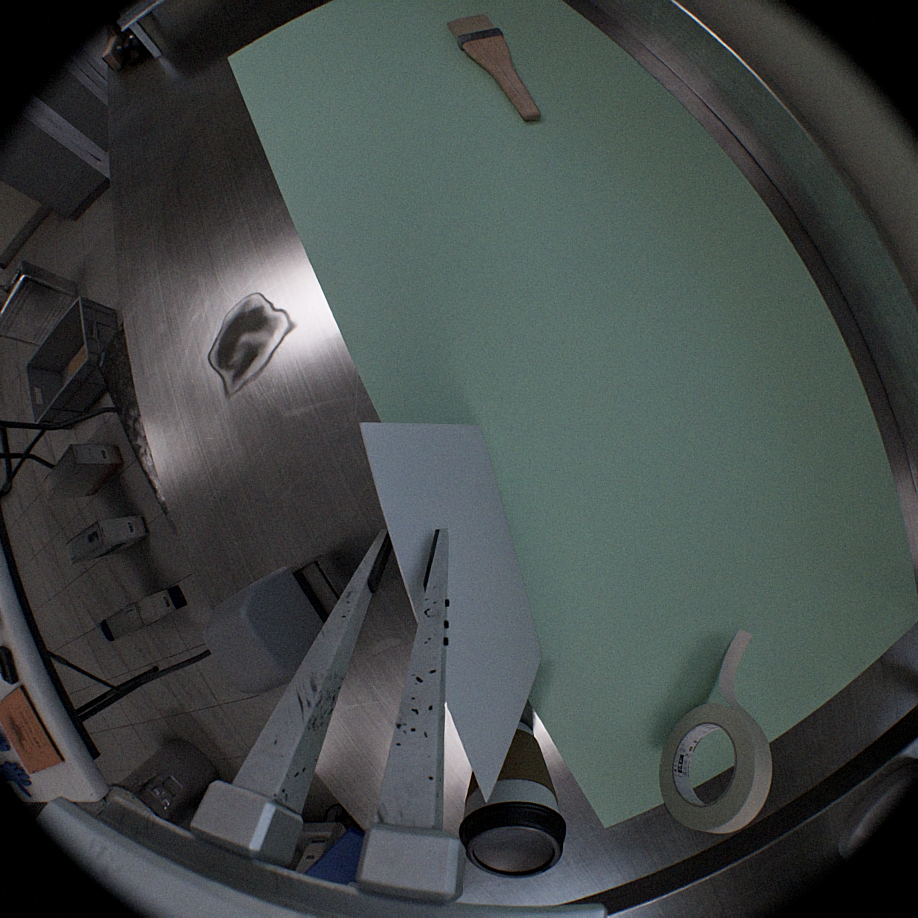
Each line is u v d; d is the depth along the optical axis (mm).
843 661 212
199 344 269
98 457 1147
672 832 224
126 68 307
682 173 233
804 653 217
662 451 234
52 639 1346
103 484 1282
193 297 272
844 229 188
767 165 220
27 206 1285
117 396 900
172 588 1199
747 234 228
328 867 405
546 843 134
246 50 278
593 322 239
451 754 245
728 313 230
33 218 1366
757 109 192
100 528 1013
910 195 136
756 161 228
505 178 246
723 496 229
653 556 233
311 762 65
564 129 243
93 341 1125
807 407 222
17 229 1343
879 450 213
